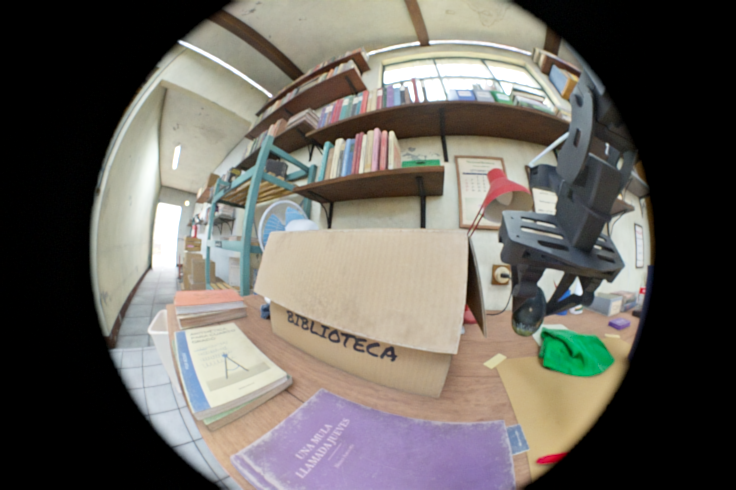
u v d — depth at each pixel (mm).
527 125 385
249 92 1073
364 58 760
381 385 202
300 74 1104
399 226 742
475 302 206
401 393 183
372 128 687
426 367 177
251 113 1245
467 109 454
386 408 152
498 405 114
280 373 164
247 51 518
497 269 547
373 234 215
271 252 296
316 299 216
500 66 512
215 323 265
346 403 129
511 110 357
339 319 193
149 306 703
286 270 260
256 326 326
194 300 240
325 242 243
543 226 84
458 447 58
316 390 175
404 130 681
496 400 125
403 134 714
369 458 59
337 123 651
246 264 579
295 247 269
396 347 197
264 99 1322
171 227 6227
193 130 1102
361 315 185
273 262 283
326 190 707
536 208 482
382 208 779
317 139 771
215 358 135
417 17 370
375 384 204
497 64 531
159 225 5113
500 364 208
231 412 73
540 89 383
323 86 820
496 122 462
